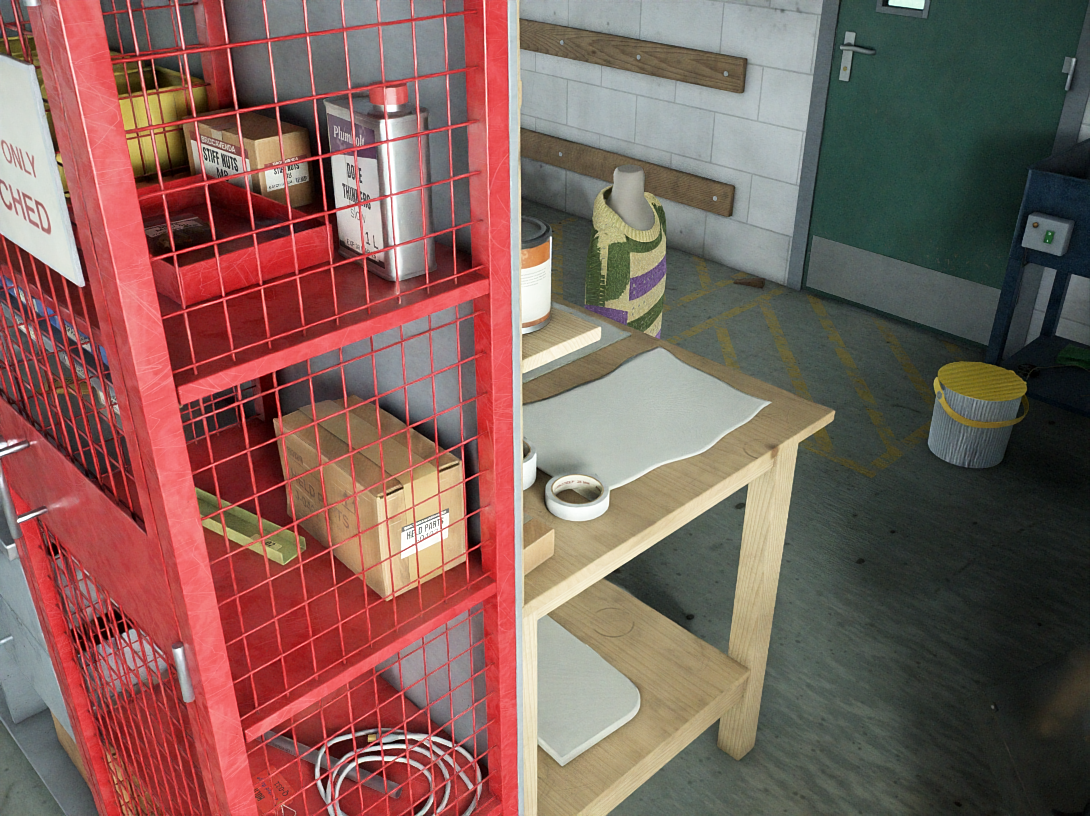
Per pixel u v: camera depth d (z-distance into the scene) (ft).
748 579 6.597
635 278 10.221
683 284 14.895
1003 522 9.842
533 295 4.074
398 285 3.289
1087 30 10.928
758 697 7.143
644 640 7.113
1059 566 9.260
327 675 3.694
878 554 9.398
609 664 6.829
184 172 4.547
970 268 12.789
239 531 4.435
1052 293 11.813
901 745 7.447
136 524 3.209
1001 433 10.488
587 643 7.084
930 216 12.932
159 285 3.357
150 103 4.417
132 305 2.635
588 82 16.249
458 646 4.788
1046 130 11.591
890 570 9.197
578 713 6.438
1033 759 6.032
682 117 15.164
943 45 12.090
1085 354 11.483
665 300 14.391
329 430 4.217
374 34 3.668
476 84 3.224
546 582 4.667
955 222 12.724
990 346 10.963
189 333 2.824
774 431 5.841
